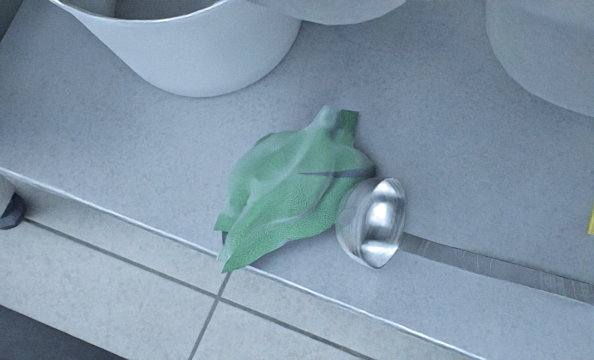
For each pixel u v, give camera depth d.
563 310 0.845
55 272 1.121
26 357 1.087
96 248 1.124
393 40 0.935
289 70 0.937
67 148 0.937
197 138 0.927
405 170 0.896
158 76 0.889
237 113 0.930
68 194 0.924
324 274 0.876
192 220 0.903
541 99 0.903
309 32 0.947
